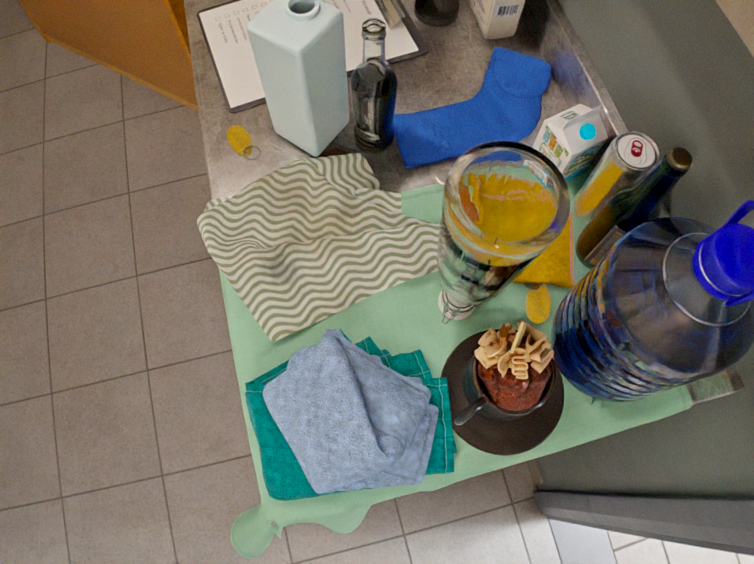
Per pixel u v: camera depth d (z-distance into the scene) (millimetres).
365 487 575
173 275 1657
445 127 773
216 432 1500
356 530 1417
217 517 1423
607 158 610
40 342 1581
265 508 606
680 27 536
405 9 850
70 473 1453
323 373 572
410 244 691
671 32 552
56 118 1860
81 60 1953
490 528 1419
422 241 695
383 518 1428
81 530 1402
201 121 778
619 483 947
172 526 1412
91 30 1715
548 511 1363
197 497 1440
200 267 1666
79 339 1585
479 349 555
